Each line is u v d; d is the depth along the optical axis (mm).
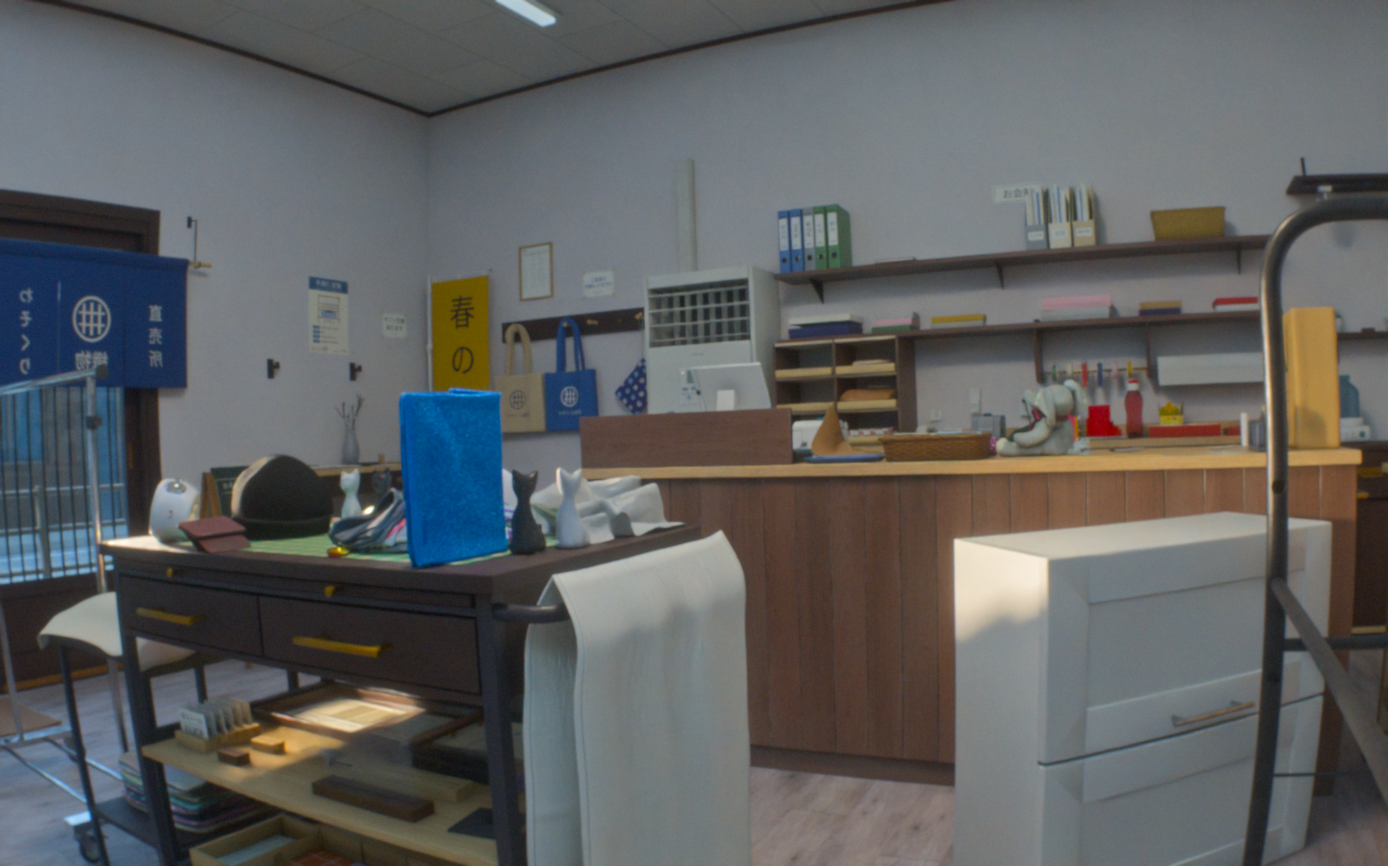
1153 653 1683
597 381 5357
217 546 1371
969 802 1896
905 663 2542
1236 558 1726
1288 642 1068
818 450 2909
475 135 5706
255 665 4076
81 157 3657
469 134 5727
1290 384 2281
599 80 5307
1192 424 3848
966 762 1911
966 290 4459
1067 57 4196
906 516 2532
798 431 3021
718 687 1412
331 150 5122
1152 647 1682
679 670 1319
